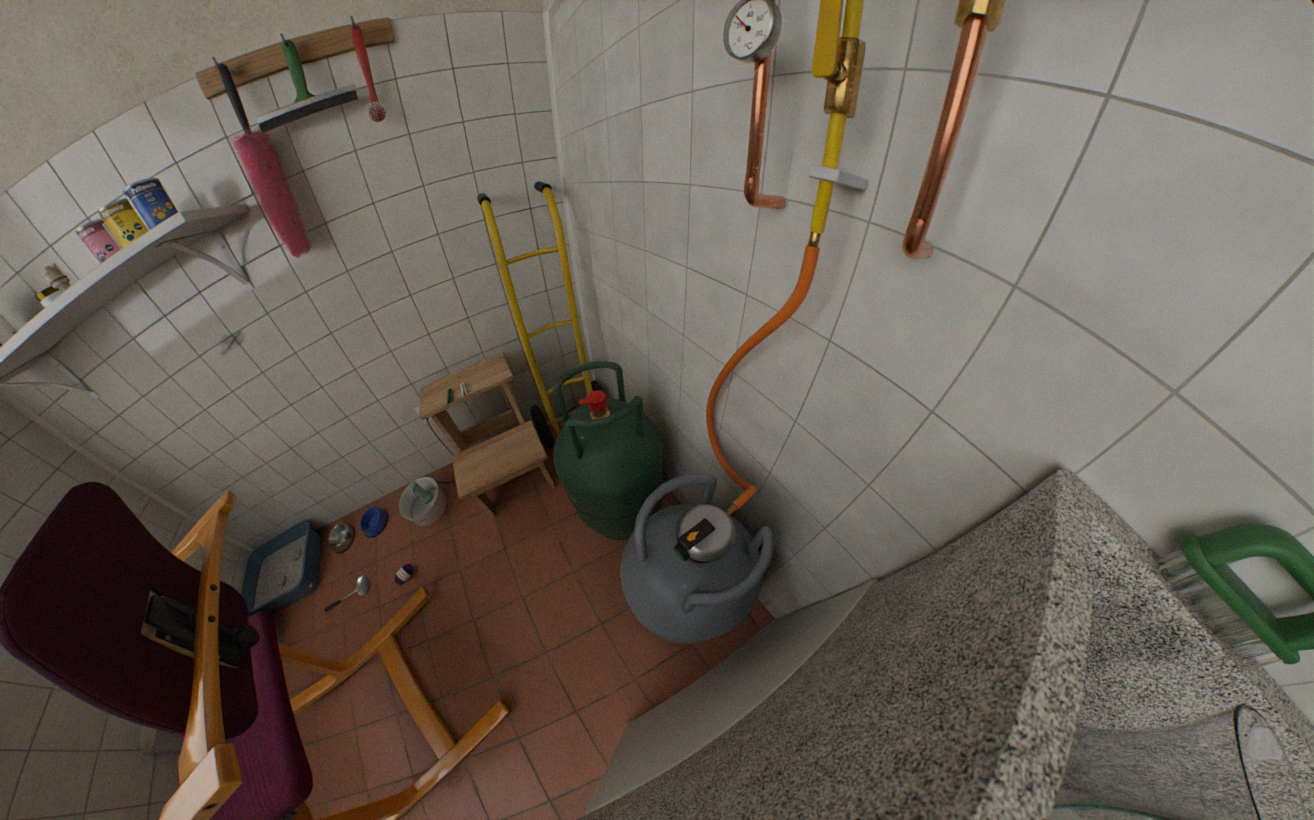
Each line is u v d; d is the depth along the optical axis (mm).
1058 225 85
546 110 583
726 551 386
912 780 57
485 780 424
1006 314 146
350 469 883
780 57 175
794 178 257
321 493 833
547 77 513
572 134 593
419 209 586
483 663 666
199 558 404
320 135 307
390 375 819
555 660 699
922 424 256
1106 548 82
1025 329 135
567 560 927
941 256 175
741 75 219
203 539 183
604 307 926
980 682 74
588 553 947
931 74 97
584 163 618
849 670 198
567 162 692
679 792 161
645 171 456
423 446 1062
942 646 123
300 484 749
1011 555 123
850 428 350
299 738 178
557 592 849
